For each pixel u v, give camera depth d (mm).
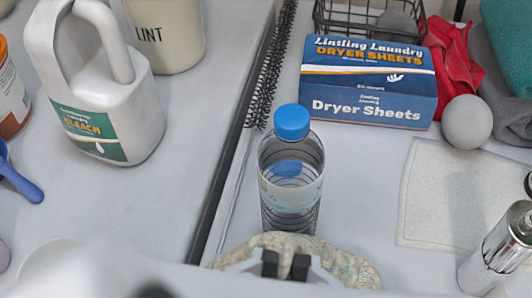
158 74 610
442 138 499
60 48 382
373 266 362
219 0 741
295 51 627
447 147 489
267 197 343
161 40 555
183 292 156
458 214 425
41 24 367
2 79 489
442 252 398
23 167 509
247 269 198
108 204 465
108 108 421
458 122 447
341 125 524
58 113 463
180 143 521
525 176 446
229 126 542
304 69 505
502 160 467
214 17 703
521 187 437
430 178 461
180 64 595
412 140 500
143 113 466
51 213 459
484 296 356
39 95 605
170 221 448
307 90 496
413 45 530
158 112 500
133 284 63
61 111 452
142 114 464
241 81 591
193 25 567
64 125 480
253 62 630
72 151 523
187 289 159
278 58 618
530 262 370
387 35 561
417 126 503
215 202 517
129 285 62
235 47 642
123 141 461
